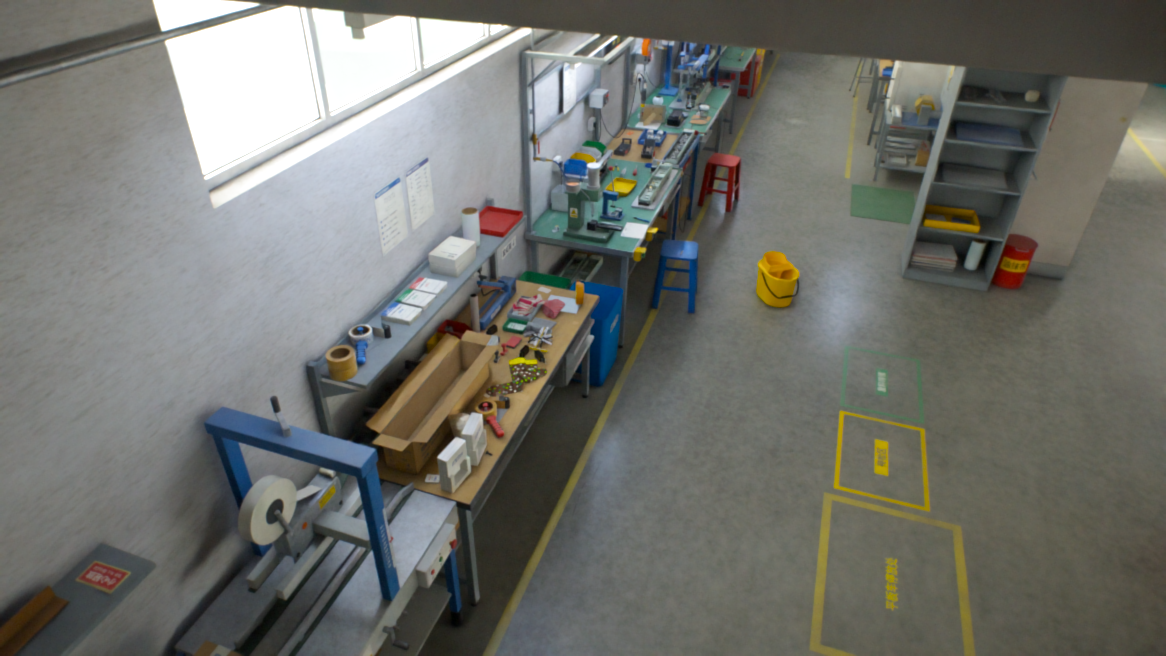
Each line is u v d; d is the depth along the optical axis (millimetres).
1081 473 4197
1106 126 5367
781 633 3343
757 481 4127
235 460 2519
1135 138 8865
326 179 2814
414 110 3316
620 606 3454
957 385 4860
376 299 3319
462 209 3778
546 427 4488
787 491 4066
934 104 7415
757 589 3537
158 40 1880
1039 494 4061
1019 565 3664
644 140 6157
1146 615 3434
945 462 4262
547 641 3302
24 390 1838
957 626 3379
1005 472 4199
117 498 2172
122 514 2201
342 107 3037
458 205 3913
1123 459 4294
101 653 2227
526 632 3338
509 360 3812
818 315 5555
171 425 2316
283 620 2551
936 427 4514
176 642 2524
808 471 4194
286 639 2492
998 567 3653
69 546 2048
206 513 2542
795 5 1091
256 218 2496
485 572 3607
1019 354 5156
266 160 2650
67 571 2058
